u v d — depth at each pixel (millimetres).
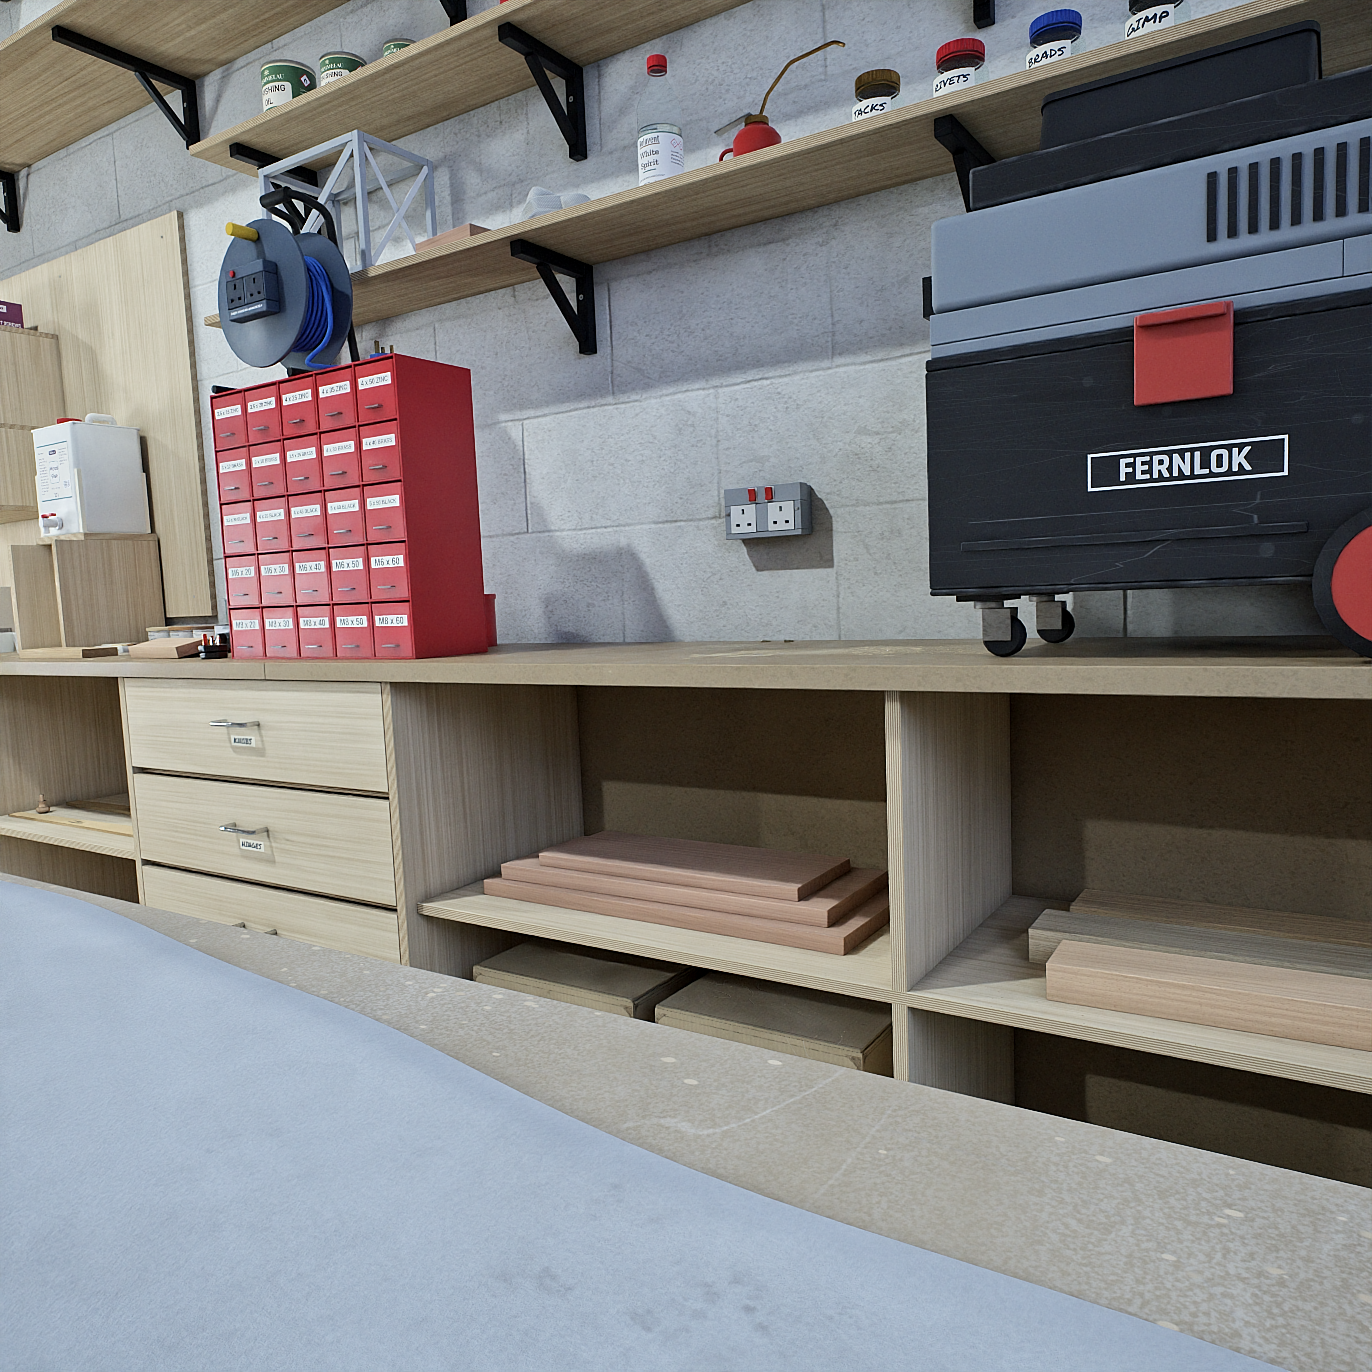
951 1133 182
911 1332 129
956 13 1553
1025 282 1135
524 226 1755
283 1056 216
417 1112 190
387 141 2193
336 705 1752
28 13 2886
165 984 261
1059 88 1321
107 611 2666
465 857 1824
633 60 1861
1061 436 1124
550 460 2058
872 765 1744
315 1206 162
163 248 2636
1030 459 1144
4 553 3240
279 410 1840
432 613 1749
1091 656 1193
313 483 1812
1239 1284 141
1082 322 1108
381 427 1707
